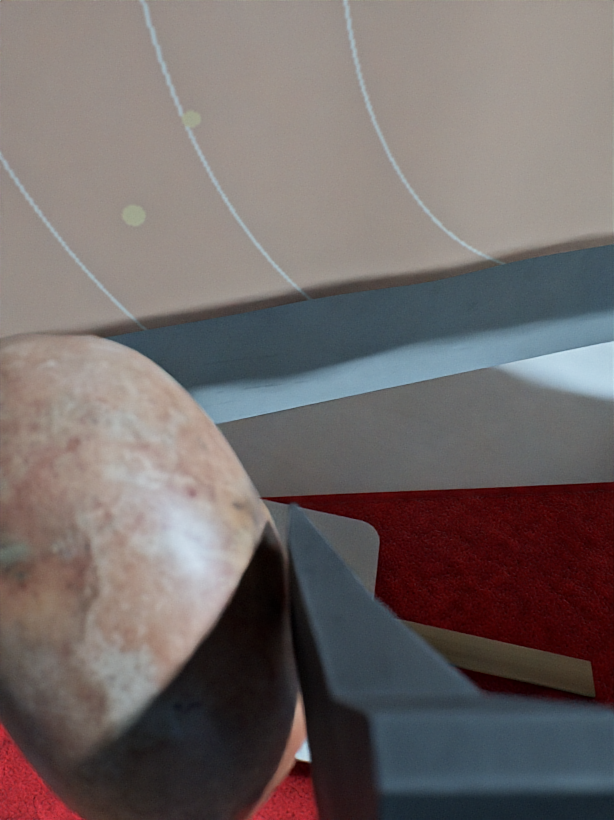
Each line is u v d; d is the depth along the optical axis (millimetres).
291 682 111
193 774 102
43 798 291
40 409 110
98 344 126
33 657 101
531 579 356
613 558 363
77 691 100
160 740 100
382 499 398
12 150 360
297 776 293
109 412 112
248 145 392
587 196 486
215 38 345
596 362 483
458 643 319
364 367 664
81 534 102
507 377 475
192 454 116
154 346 575
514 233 494
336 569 96
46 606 100
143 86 353
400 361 671
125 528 103
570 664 318
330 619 82
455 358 690
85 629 100
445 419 448
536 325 684
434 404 459
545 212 487
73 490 104
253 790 108
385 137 409
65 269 421
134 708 99
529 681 310
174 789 102
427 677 70
